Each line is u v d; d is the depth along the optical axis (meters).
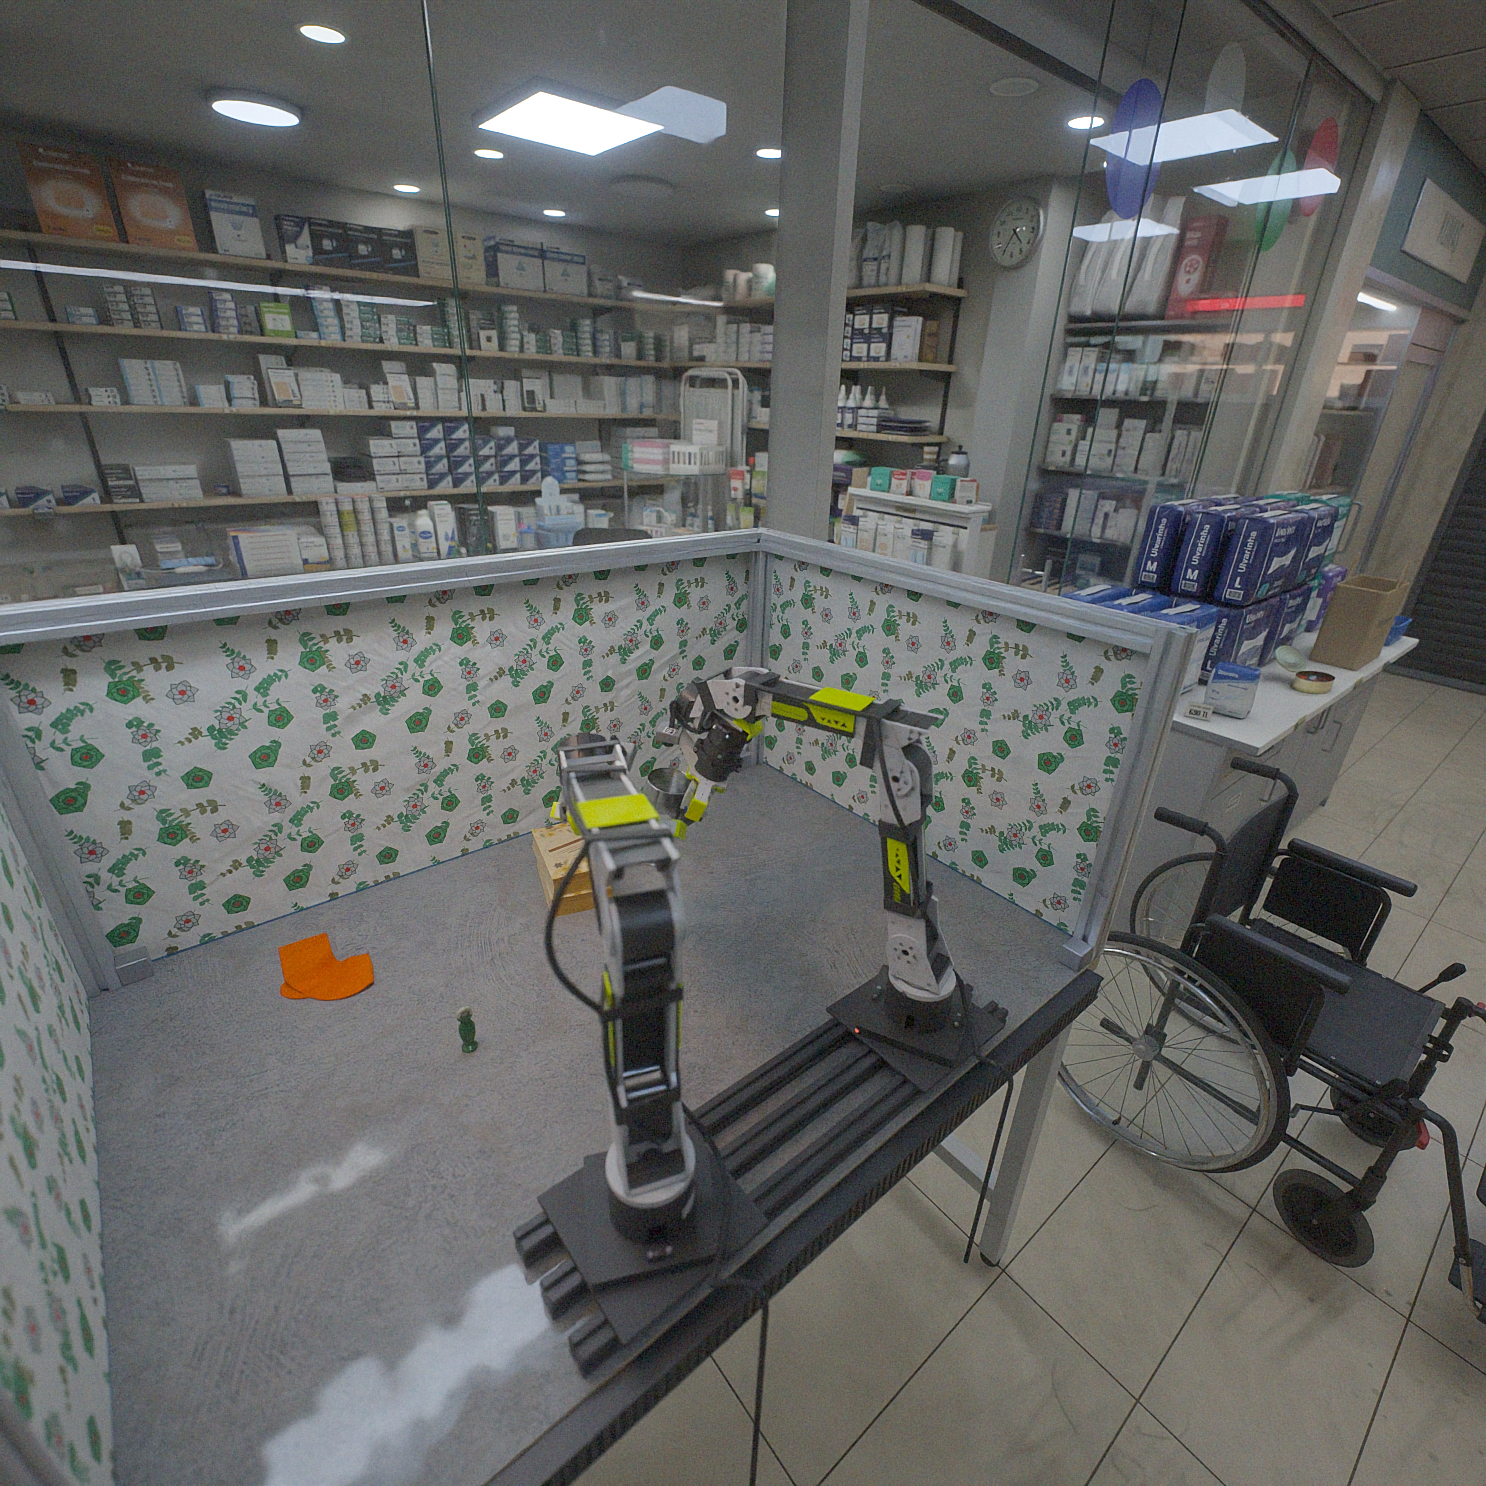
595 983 1.192
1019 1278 1.635
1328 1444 1.392
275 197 3.732
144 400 3.522
